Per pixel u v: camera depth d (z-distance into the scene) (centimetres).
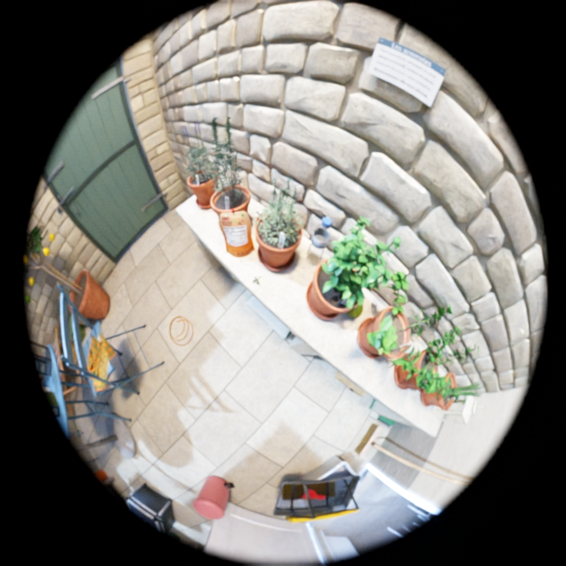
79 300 50.3
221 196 54.1
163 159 95.0
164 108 53.9
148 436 53.2
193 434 66.8
